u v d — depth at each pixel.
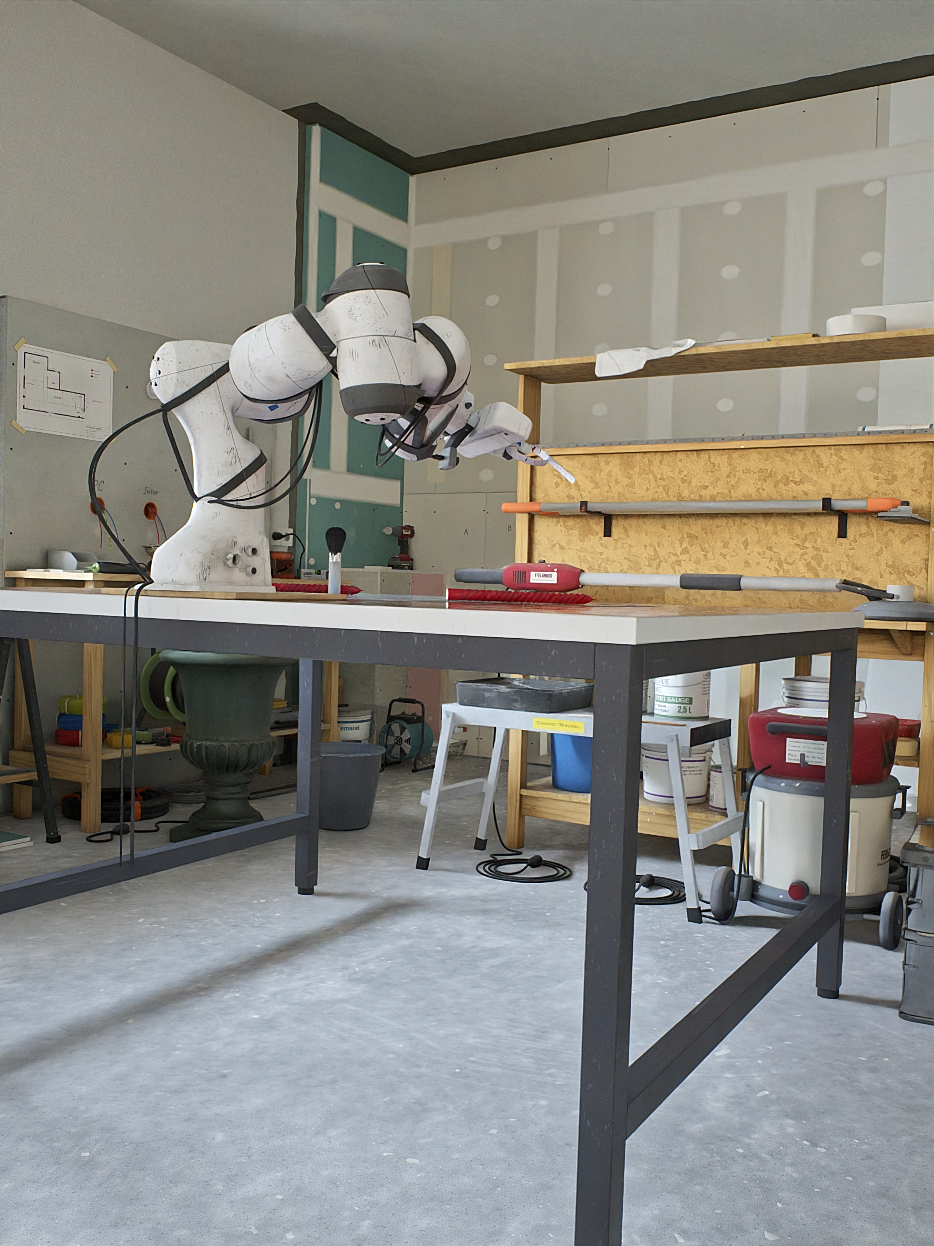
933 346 3.158
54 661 4.220
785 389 4.944
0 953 2.621
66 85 4.214
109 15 4.322
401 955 2.699
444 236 5.839
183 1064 2.056
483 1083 2.016
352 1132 1.821
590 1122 1.417
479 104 5.042
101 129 4.356
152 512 4.609
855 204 4.773
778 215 4.943
